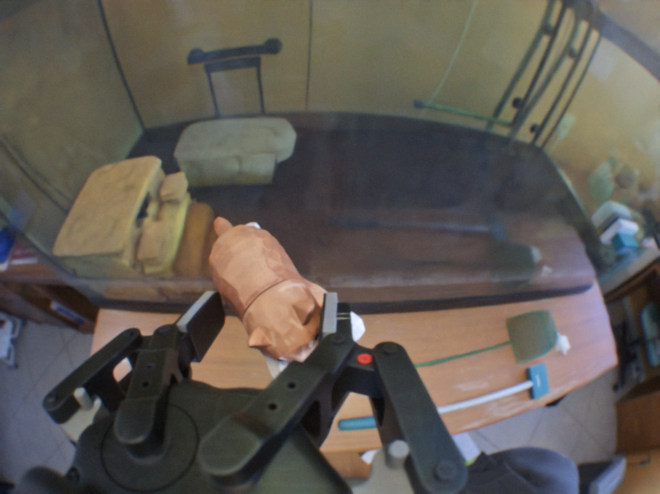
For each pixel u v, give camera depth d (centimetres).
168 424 5.8
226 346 43.7
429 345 44.8
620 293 108.3
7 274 47.0
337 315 12.1
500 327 46.4
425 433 5.5
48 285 60.6
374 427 36.5
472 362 43.1
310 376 7.2
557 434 90.1
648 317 74.2
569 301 49.2
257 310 12.6
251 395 7.3
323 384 7.3
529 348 40.0
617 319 122.6
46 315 86.6
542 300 49.4
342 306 12.9
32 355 97.7
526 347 40.6
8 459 51.8
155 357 7.7
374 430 37.7
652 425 45.7
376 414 8.4
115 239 30.6
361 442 36.7
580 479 59.6
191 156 45.6
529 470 29.2
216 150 46.1
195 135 48.9
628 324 119.6
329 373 7.6
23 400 81.0
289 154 49.1
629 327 118.0
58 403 5.2
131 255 33.9
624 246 21.0
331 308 12.0
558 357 42.5
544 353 42.7
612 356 40.8
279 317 12.2
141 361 7.4
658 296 85.0
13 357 92.7
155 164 38.4
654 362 60.2
